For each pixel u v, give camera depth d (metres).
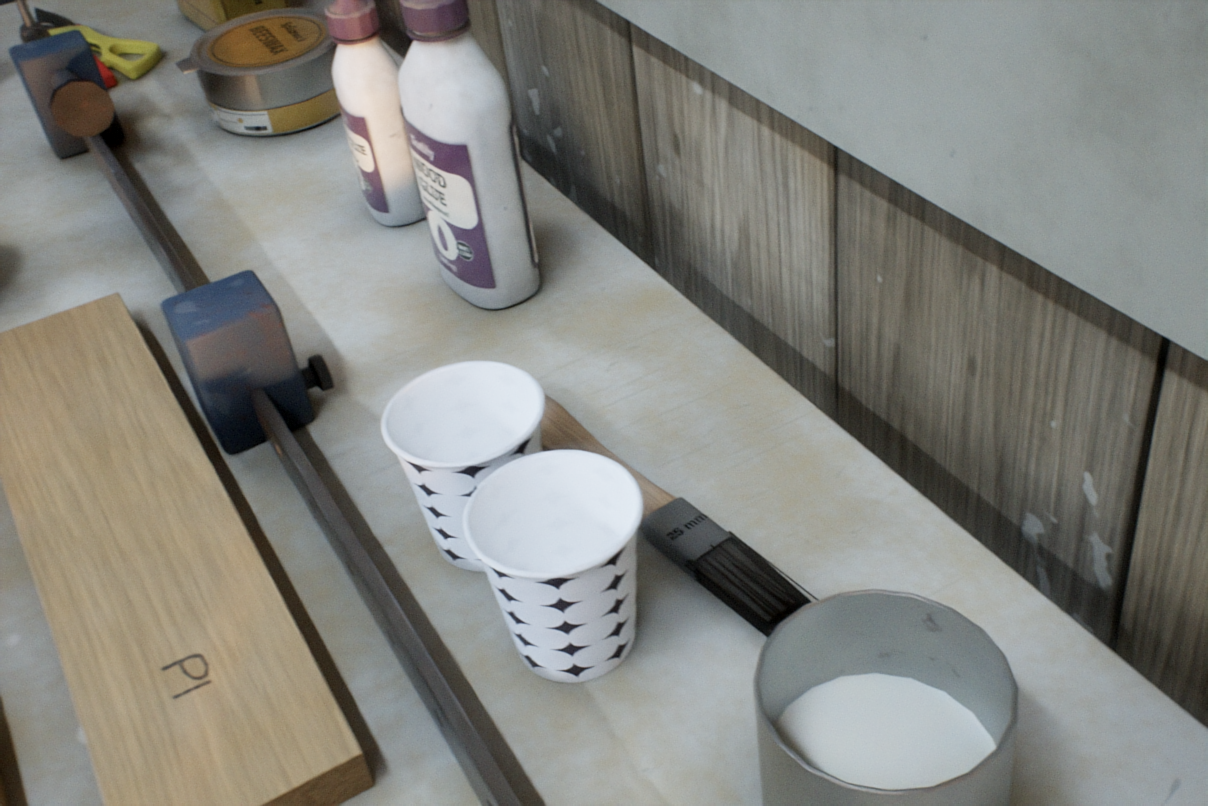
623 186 0.888
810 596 0.589
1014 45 0.486
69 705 0.593
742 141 0.725
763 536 0.621
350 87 0.820
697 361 0.730
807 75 0.609
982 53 0.502
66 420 0.717
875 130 0.579
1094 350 0.543
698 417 0.693
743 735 0.537
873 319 0.678
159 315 0.828
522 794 0.528
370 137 0.836
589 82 0.871
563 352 0.750
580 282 0.803
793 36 0.607
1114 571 0.590
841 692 0.510
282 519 0.669
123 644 0.586
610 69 0.836
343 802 0.536
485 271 0.769
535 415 0.615
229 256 0.873
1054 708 0.531
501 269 0.771
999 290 0.580
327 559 0.643
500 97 0.719
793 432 0.675
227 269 0.861
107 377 0.744
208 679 0.565
